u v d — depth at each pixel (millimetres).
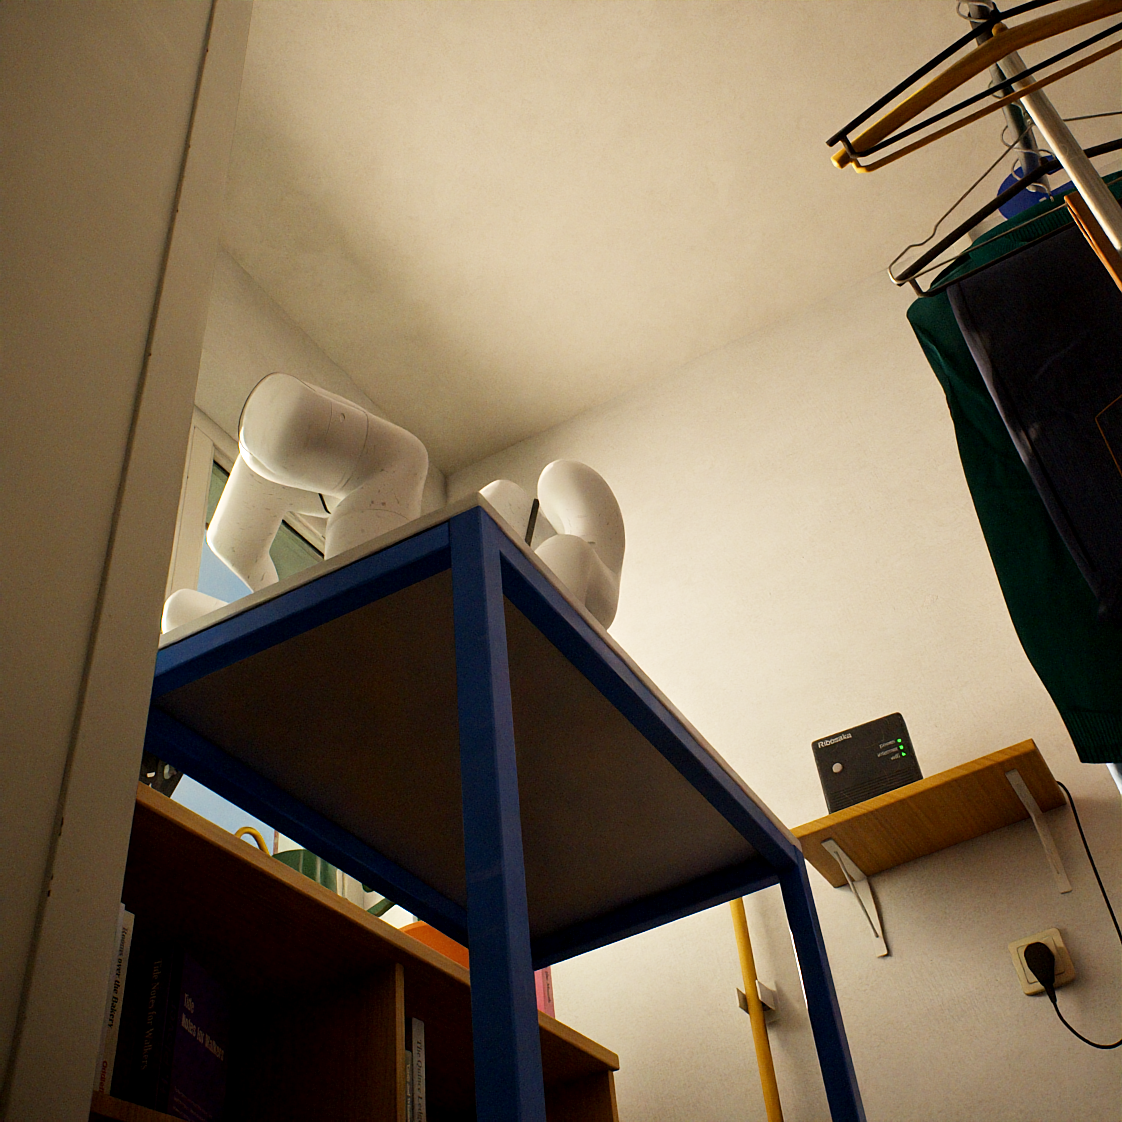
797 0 2443
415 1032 1671
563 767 1382
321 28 2341
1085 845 1952
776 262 2880
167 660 1129
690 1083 2052
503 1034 781
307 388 1365
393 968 1629
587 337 2950
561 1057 1945
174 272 1281
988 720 2190
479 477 3141
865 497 2584
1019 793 1987
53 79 1237
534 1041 796
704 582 2639
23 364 1027
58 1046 786
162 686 1136
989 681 2231
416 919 2270
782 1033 2035
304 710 1240
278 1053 1630
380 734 1287
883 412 2694
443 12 2354
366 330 2840
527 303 2855
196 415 2477
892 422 2667
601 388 3068
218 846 1378
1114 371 1240
